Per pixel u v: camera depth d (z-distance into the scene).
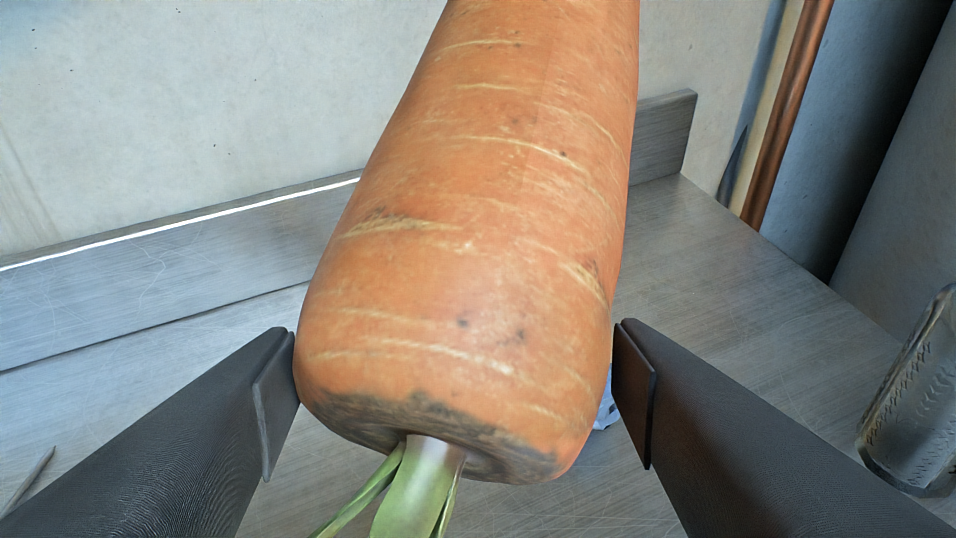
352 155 0.482
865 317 0.482
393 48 0.448
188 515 0.079
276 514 0.368
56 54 0.365
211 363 0.452
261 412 0.106
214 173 0.445
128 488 0.074
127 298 0.455
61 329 0.447
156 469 0.079
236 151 0.442
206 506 0.084
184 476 0.080
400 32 0.443
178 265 0.457
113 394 0.432
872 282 0.636
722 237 0.554
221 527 0.089
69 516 0.069
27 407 0.425
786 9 0.584
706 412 0.092
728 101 0.621
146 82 0.393
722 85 0.605
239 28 0.398
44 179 0.400
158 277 0.456
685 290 0.505
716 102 0.615
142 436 0.086
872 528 0.066
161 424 0.089
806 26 0.544
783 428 0.086
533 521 0.364
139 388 0.436
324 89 0.444
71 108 0.384
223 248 0.465
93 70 0.377
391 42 0.445
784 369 0.445
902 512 0.068
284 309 0.492
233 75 0.413
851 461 0.079
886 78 0.706
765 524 0.071
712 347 0.460
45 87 0.372
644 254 0.537
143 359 0.455
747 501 0.076
